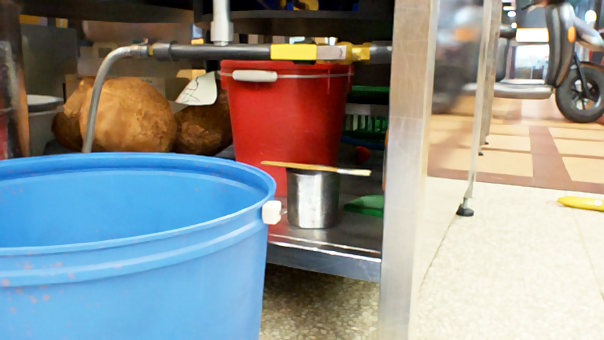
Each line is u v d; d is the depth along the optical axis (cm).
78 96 116.4
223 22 64.8
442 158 75.3
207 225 30.3
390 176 55.8
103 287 27.6
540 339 73.6
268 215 35.8
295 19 80.7
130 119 94.6
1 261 25.6
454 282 92.9
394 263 57.4
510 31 402.7
